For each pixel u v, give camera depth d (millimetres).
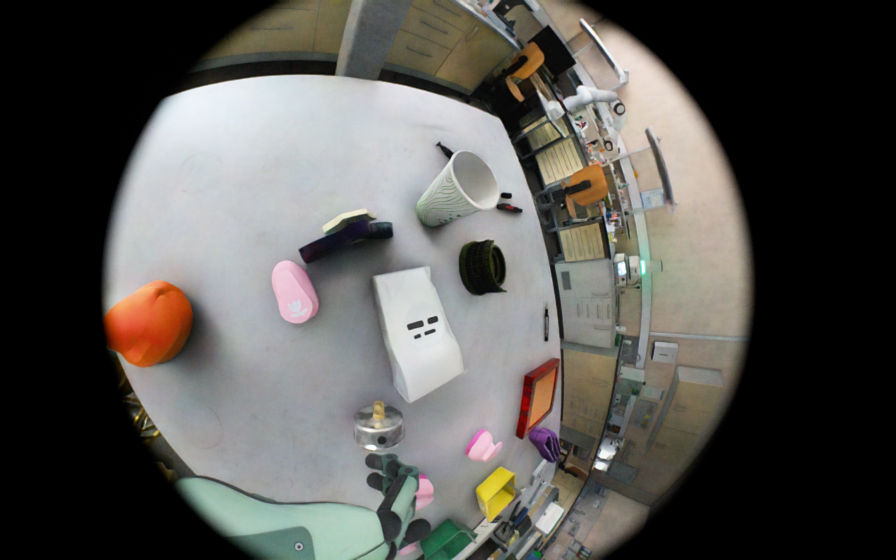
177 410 89
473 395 322
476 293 311
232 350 140
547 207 1773
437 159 295
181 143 90
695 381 902
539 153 1669
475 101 1652
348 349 211
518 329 403
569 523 1858
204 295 126
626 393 1697
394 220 249
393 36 152
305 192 187
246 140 139
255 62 509
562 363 2404
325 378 193
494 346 355
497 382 361
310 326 189
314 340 191
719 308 761
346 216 149
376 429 166
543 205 1793
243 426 132
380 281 211
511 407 395
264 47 409
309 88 172
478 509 345
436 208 223
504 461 394
